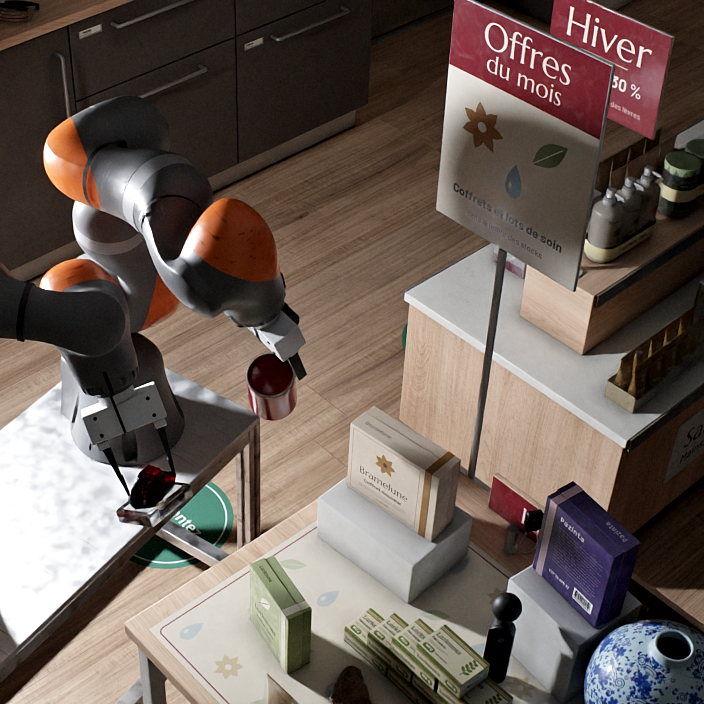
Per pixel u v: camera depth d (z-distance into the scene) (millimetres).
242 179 4654
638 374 2875
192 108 4233
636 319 3175
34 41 3704
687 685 1794
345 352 3913
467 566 2275
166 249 1950
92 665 3077
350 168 4684
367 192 4563
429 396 3408
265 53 4320
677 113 4911
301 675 2114
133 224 2041
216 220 1861
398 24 5490
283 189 4596
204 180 2022
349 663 2128
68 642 3132
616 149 4726
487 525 2346
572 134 1888
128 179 2027
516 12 5597
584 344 3058
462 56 2004
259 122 4468
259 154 4647
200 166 4391
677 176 3114
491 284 3303
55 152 2127
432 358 3329
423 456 2134
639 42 2595
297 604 2050
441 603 2215
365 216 4451
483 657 2056
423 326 3303
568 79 1849
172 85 4073
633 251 3092
